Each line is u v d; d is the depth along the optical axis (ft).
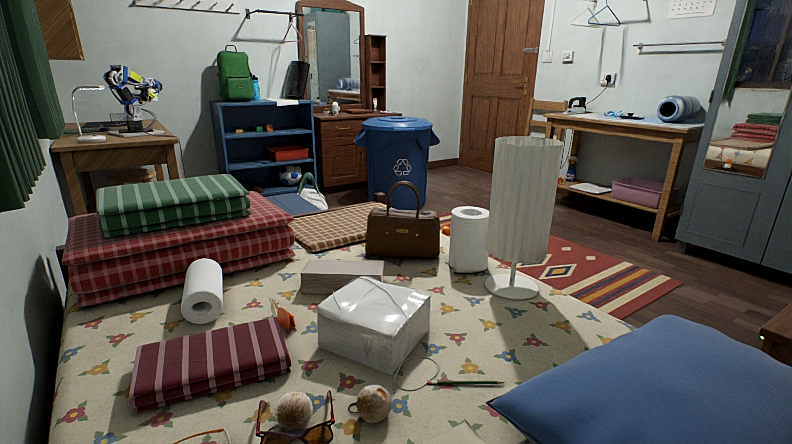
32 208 4.854
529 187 3.875
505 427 2.758
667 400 2.305
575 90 12.583
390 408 2.789
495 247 4.223
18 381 3.128
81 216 4.803
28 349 3.538
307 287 4.352
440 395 3.020
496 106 15.229
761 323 6.690
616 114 10.504
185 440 2.643
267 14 11.935
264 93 12.524
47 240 5.294
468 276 4.775
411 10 14.377
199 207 4.511
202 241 4.540
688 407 2.258
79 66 10.014
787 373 2.603
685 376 2.476
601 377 2.525
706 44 9.695
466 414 2.860
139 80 8.326
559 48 12.762
